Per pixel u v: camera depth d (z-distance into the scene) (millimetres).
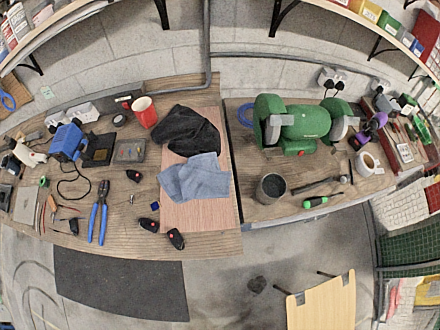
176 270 1107
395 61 455
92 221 431
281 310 925
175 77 609
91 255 1101
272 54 544
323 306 618
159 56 531
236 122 686
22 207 419
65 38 336
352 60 536
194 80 634
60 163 522
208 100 679
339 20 378
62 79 483
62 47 361
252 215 511
